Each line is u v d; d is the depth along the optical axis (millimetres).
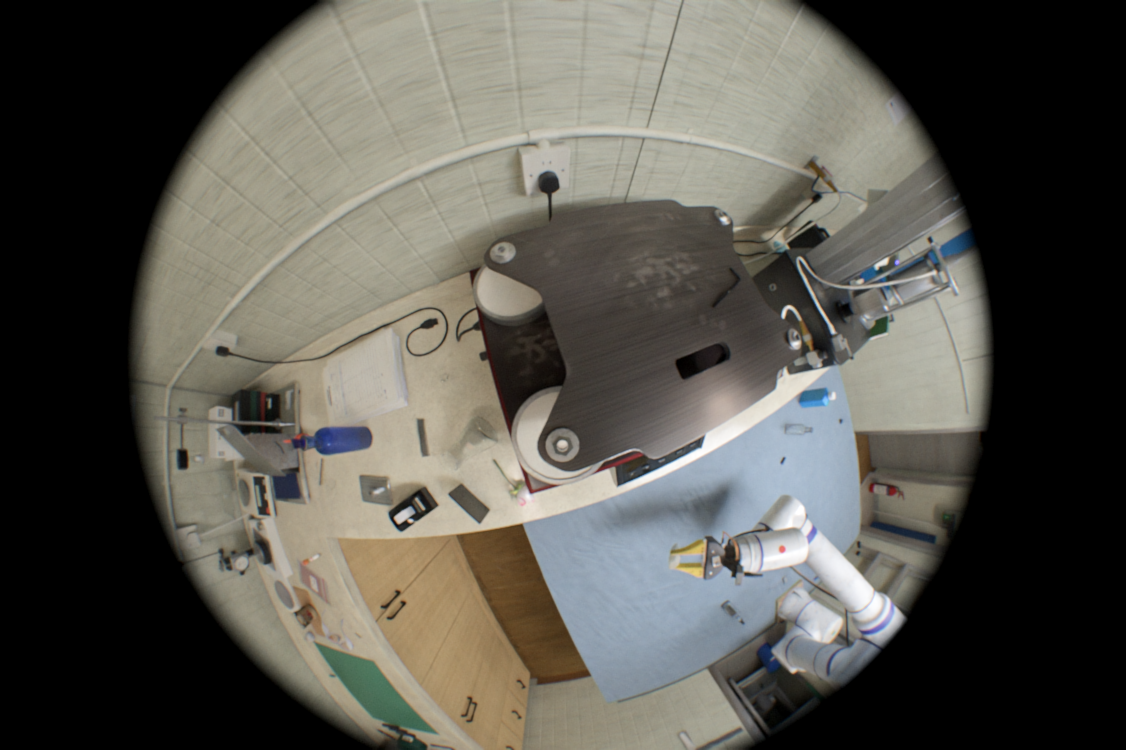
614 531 619
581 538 613
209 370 270
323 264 313
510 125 238
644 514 632
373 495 429
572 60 155
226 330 243
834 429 680
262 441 349
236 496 325
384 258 391
